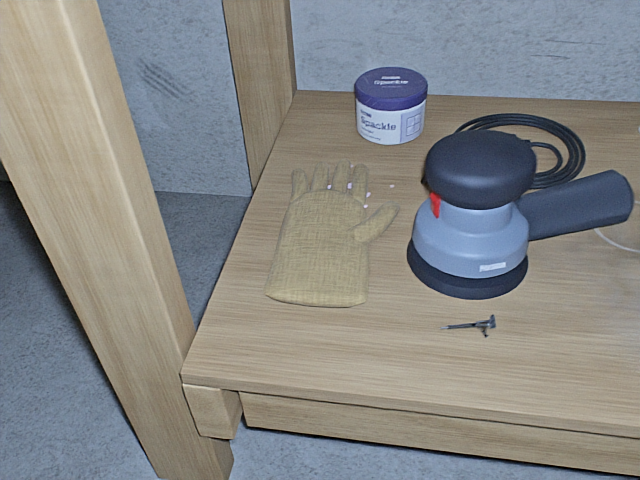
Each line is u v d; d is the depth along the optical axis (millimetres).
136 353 546
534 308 560
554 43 851
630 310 553
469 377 507
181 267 1003
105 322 521
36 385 837
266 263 625
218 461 670
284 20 824
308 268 588
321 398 514
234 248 645
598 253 611
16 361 871
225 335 554
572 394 489
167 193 1163
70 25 335
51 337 902
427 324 552
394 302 575
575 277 588
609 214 577
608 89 883
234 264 626
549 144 748
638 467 534
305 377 515
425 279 588
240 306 581
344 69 932
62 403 812
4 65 358
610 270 592
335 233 627
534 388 495
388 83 763
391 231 653
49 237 457
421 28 868
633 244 619
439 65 902
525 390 494
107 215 430
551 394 490
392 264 614
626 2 799
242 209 1113
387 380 508
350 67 928
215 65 965
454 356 524
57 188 421
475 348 529
